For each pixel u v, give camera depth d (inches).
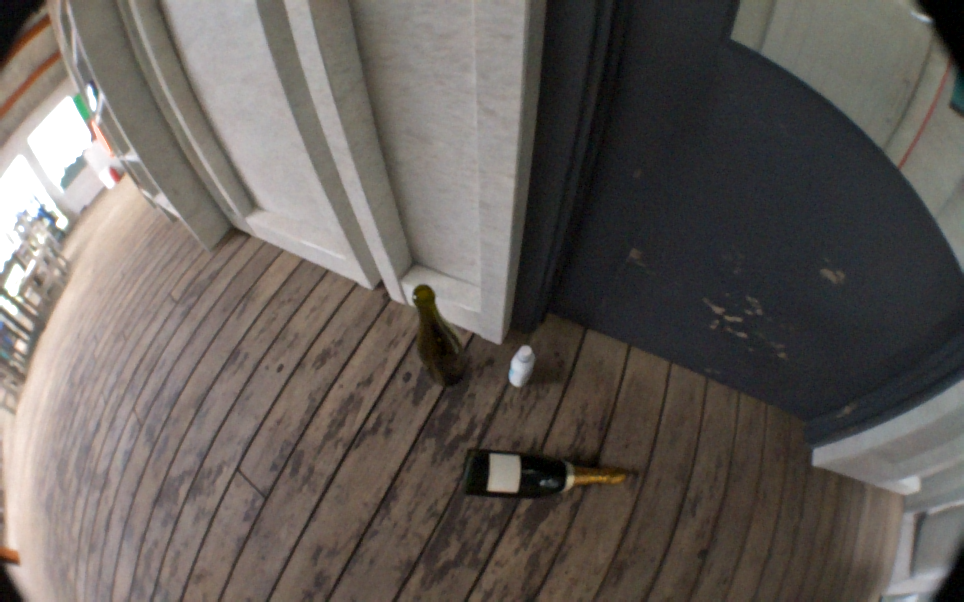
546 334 27.13
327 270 31.73
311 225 30.16
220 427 22.16
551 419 23.18
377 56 11.35
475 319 25.01
